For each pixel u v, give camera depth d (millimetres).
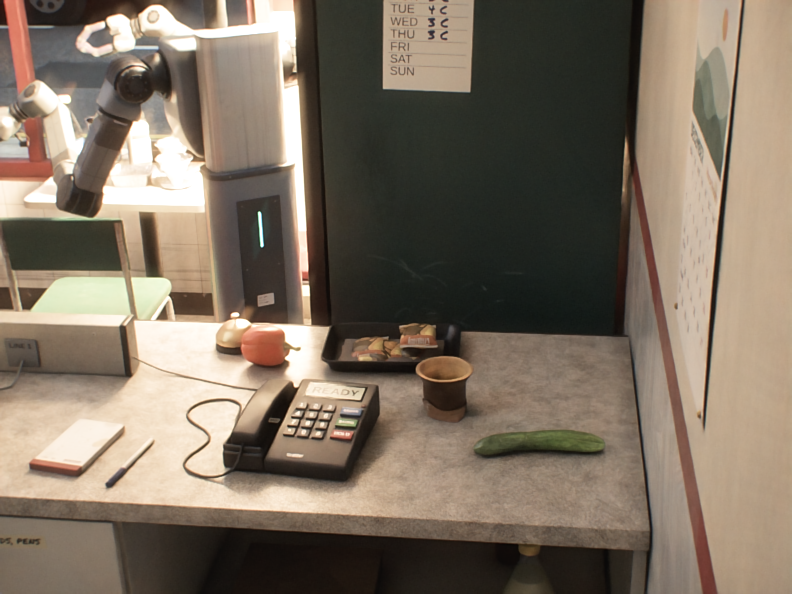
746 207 968
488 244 2433
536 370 2149
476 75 2294
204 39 2898
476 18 2250
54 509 1805
